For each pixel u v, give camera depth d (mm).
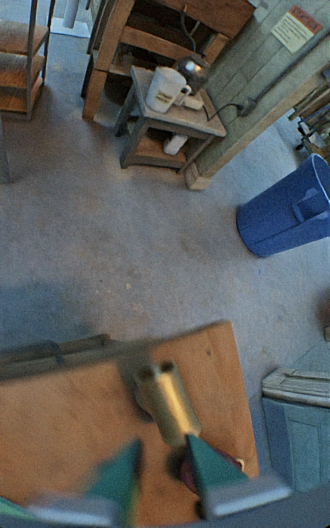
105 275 1157
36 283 979
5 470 149
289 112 4032
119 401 232
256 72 938
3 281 904
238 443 286
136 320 1168
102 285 1134
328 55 601
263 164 2370
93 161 1307
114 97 1563
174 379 205
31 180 1087
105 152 1368
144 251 1305
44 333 935
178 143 1310
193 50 890
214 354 311
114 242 1231
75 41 1578
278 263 1928
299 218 1195
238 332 1476
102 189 1285
